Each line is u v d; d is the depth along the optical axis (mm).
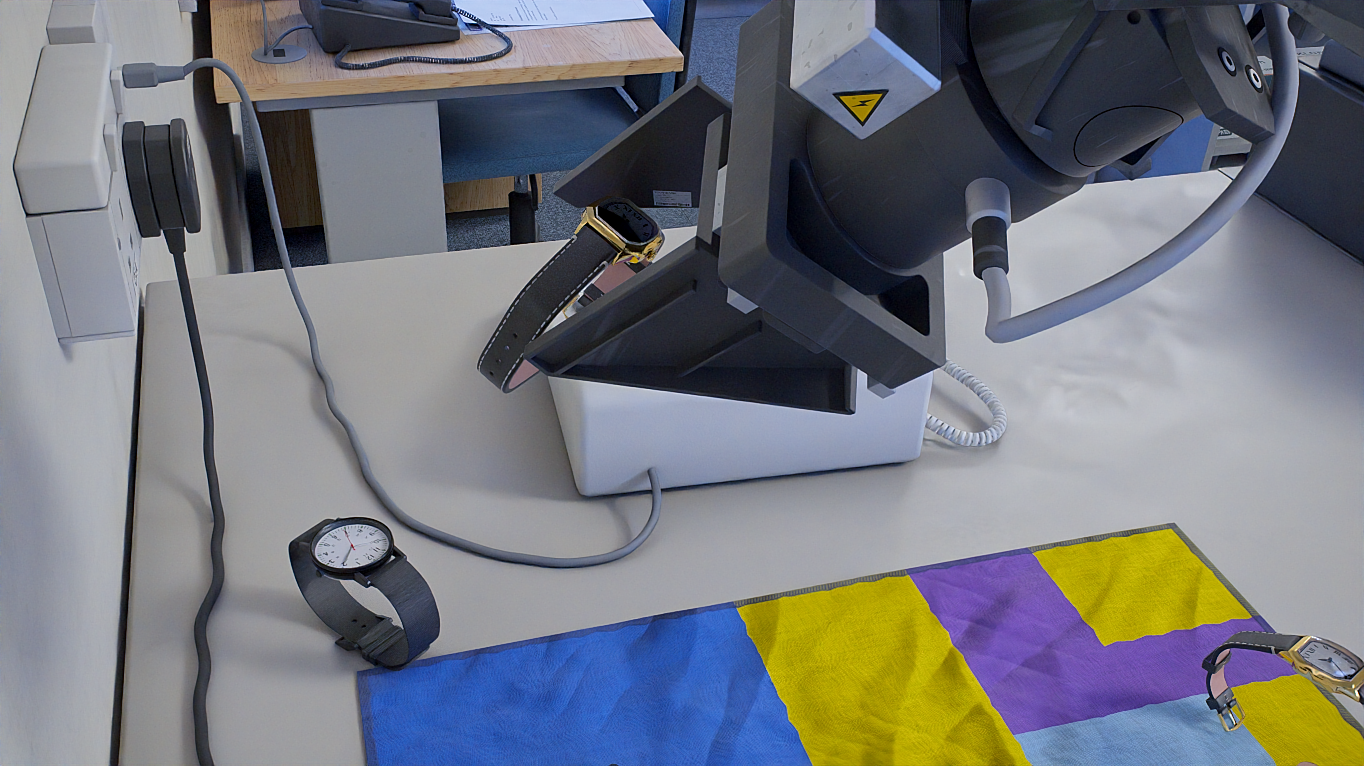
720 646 640
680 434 716
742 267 346
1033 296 944
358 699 606
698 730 596
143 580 667
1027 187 339
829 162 362
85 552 587
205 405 726
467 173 2295
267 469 745
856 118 304
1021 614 667
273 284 918
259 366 832
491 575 679
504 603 662
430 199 2019
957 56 330
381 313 891
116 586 656
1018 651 646
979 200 335
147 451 755
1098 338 898
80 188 557
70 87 615
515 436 780
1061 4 314
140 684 609
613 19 2083
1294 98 319
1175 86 311
